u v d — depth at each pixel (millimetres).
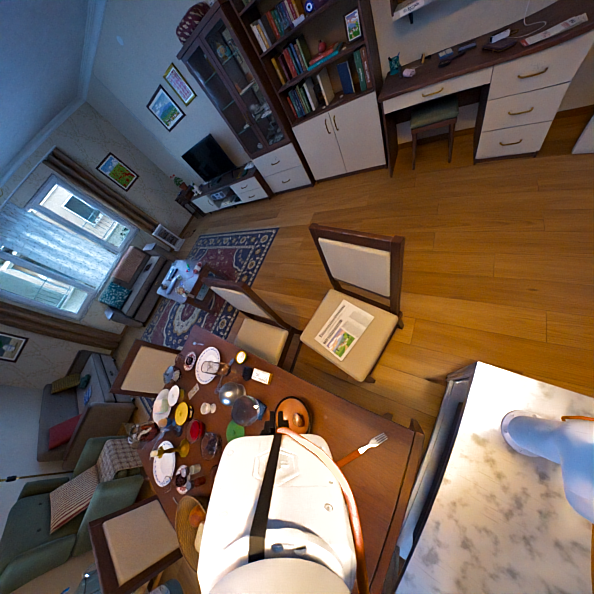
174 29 1631
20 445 1850
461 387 892
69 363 3206
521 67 895
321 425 622
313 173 2389
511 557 378
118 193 3451
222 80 1682
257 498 113
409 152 1935
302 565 71
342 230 710
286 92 1787
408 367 1168
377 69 1398
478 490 470
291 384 740
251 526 87
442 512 487
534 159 1246
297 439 163
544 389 486
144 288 3304
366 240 652
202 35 1379
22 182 2371
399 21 1181
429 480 802
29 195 2508
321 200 2340
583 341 791
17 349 2618
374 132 1708
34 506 1259
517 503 417
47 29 1351
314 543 83
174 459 848
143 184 3755
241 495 115
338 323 1036
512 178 1284
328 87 1635
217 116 2433
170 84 2182
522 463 447
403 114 1695
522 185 1228
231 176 3048
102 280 3498
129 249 3529
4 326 2478
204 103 2314
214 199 3518
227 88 1739
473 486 479
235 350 973
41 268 2783
